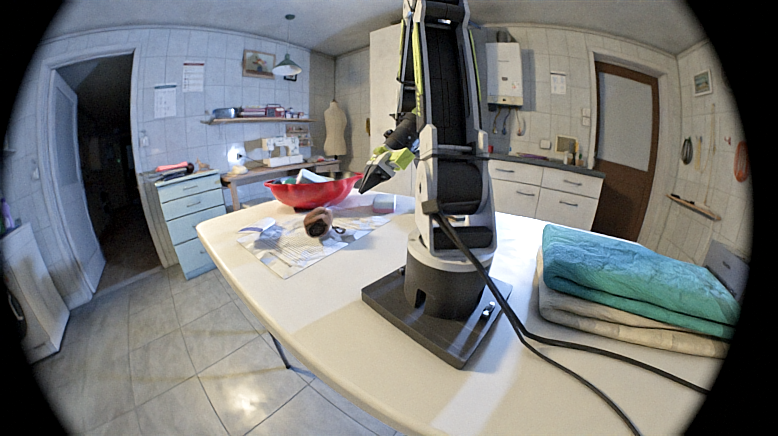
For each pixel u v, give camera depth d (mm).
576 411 71
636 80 727
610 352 100
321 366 153
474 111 187
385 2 1249
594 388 78
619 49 673
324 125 2706
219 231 425
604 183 1296
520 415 90
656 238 871
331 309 223
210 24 1065
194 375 577
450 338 164
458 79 206
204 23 1012
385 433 498
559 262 180
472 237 175
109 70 760
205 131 1479
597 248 192
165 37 817
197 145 1449
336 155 2645
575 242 216
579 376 97
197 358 669
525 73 1371
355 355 165
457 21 166
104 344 429
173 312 900
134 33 556
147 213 1144
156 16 598
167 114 1124
